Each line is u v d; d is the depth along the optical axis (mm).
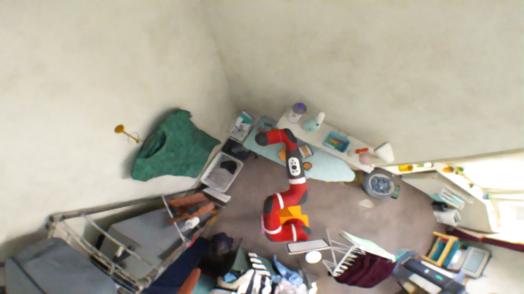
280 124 1174
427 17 281
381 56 480
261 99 1308
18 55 174
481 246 1548
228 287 1154
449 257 1646
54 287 210
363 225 2210
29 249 247
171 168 1096
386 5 313
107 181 680
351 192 2296
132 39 432
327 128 1183
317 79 776
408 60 435
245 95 1371
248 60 871
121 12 335
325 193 2281
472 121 469
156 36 505
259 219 2182
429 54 372
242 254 1831
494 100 340
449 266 1667
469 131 518
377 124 876
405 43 388
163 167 996
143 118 717
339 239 2162
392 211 2261
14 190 266
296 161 947
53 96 307
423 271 1499
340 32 472
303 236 1120
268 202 934
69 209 503
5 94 184
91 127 482
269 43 675
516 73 228
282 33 587
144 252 615
